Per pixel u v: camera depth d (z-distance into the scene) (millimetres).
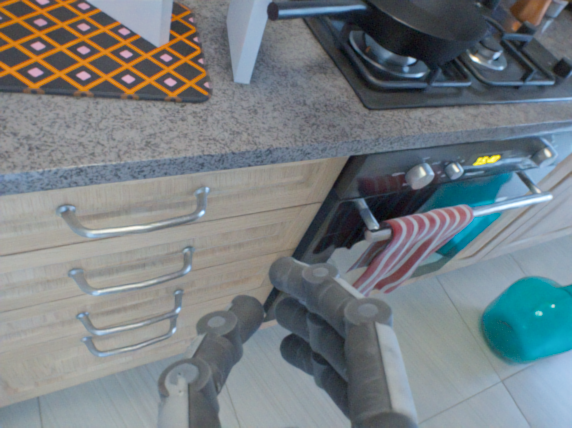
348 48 635
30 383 869
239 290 881
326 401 1255
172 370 172
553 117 751
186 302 825
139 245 602
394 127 587
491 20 888
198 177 544
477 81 732
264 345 1302
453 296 1635
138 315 788
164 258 674
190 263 649
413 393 1350
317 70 616
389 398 122
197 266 722
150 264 665
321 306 176
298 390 1250
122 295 702
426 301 1582
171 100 486
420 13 714
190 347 188
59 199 475
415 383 1372
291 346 218
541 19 1007
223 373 181
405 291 1582
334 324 169
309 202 694
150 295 748
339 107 577
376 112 596
